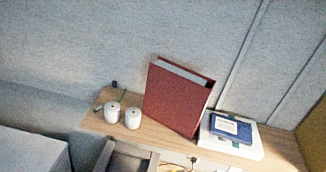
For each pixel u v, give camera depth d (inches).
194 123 36.78
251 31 35.08
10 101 57.34
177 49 39.89
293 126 45.93
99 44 42.14
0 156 50.59
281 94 41.77
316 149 37.83
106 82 47.62
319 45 34.78
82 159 68.41
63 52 44.78
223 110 46.63
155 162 50.80
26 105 57.18
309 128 41.16
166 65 36.02
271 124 46.64
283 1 32.21
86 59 44.83
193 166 60.49
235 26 35.59
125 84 47.03
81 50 43.71
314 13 32.44
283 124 46.07
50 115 57.95
